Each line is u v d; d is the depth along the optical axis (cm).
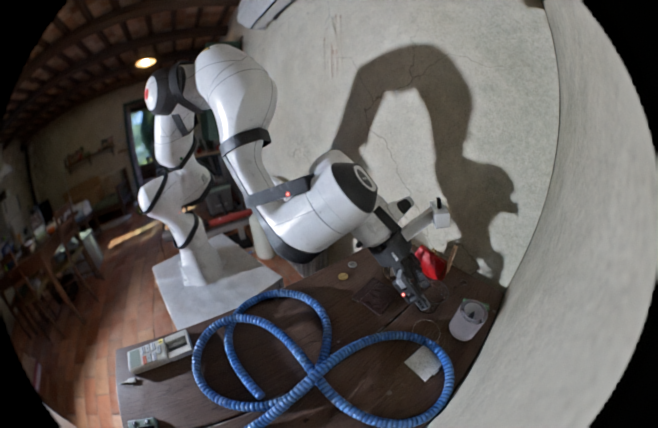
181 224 51.8
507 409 5.4
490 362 16.8
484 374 15.6
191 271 59.3
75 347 47.8
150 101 24.3
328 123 82.9
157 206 43.9
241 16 79.4
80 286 102.6
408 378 25.6
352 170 26.1
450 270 48.9
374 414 20.7
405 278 31.9
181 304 52.9
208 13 124.6
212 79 23.2
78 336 57.8
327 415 21.1
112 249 169.9
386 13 41.3
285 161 126.6
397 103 54.2
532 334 10.1
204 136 219.3
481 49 27.7
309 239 28.1
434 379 24.3
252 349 31.7
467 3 22.2
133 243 185.4
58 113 102.0
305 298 41.8
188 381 23.2
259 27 92.1
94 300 96.2
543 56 15.5
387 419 18.7
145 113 678.6
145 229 217.5
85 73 86.5
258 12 74.0
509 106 29.1
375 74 55.9
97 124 206.9
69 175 188.2
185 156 44.3
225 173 339.8
